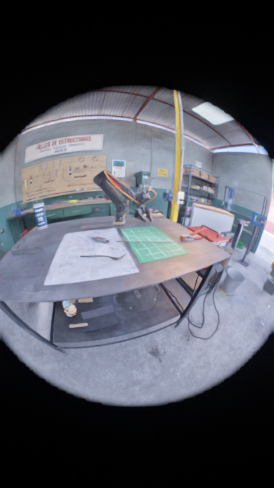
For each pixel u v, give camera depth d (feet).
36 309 2.862
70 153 5.653
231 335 2.161
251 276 4.588
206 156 8.703
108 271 1.201
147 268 1.275
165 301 3.149
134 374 1.639
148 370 1.741
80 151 5.845
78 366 1.620
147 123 6.426
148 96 2.860
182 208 10.973
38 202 6.435
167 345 2.394
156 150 7.411
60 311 2.523
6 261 1.095
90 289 0.963
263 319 2.055
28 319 2.377
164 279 1.123
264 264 5.498
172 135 6.879
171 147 7.521
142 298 3.234
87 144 5.698
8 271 0.933
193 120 4.732
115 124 5.386
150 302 3.104
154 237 2.012
